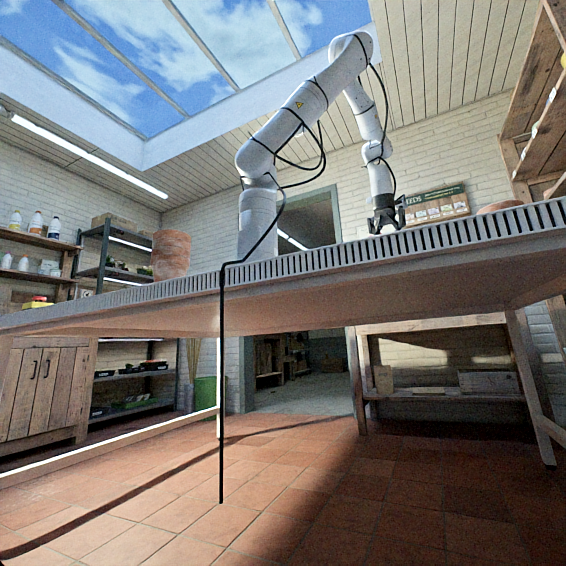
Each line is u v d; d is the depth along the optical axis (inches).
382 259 18.18
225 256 129.32
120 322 47.44
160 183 130.50
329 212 170.65
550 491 42.35
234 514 41.48
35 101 89.59
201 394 102.64
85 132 102.22
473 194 89.88
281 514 40.70
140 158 121.93
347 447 65.56
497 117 91.64
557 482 44.80
